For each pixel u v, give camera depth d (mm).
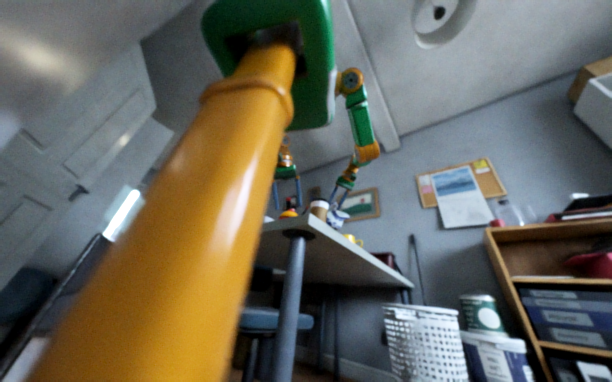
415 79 1722
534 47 1438
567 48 1423
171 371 113
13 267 976
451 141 1890
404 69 1661
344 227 2170
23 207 927
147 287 135
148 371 110
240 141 211
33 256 1173
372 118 1912
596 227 991
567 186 1265
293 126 557
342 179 830
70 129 1025
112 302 134
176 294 131
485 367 923
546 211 1269
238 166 193
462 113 1958
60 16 114
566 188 1264
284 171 628
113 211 1511
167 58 1789
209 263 145
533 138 1500
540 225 1056
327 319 1798
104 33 166
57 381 114
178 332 121
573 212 1003
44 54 123
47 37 116
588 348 806
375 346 1480
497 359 904
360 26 1438
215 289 141
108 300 136
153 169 3556
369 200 2124
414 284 1518
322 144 2548
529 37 1392
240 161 197
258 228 203
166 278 137
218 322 139
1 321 1006
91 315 133
